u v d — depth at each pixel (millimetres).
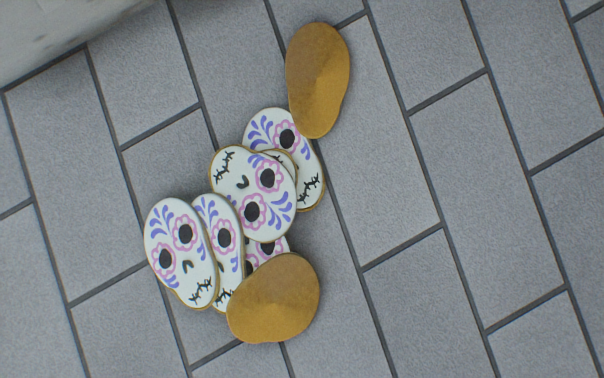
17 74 1202
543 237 1179
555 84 1201
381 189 1189
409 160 1193
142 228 1188
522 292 1172
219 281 1157
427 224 1183
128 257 1185
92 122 1205
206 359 1169
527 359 1163
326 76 1194
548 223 1181
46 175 1198
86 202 1193
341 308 1173
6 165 1204
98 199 1193
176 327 1174
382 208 1187
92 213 1192
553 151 1191
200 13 1219
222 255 1155
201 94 1207
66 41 1192
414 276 1176
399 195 1188
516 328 1167
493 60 1206
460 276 1175
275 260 1145
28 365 1175
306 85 1191
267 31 1215
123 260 1184
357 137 1197
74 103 1208
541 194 1185
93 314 1177
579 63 1204
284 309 1155
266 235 1149
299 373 1165
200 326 1173
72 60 1214
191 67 1211
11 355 1177
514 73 1203
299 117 1184
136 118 1204
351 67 1208
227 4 1220
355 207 1187
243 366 1167
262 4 1219
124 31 1218
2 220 1196
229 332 1172
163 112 1205
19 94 1210
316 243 1183
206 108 1205
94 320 1176
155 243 1171
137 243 1186
